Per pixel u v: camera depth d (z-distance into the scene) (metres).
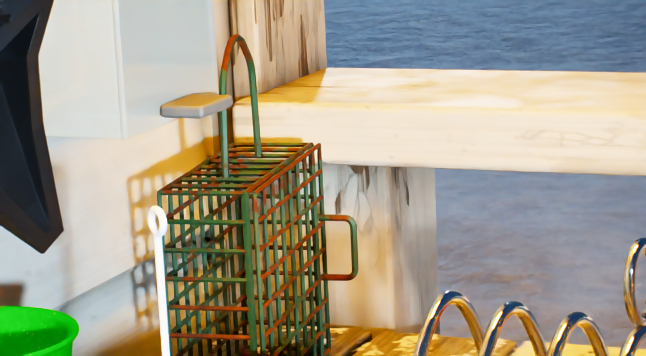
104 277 1.027
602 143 1.046
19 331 0.821
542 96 1.098
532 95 1.103
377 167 1.132
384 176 1.132
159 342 1.098
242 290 1.092
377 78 1.195
